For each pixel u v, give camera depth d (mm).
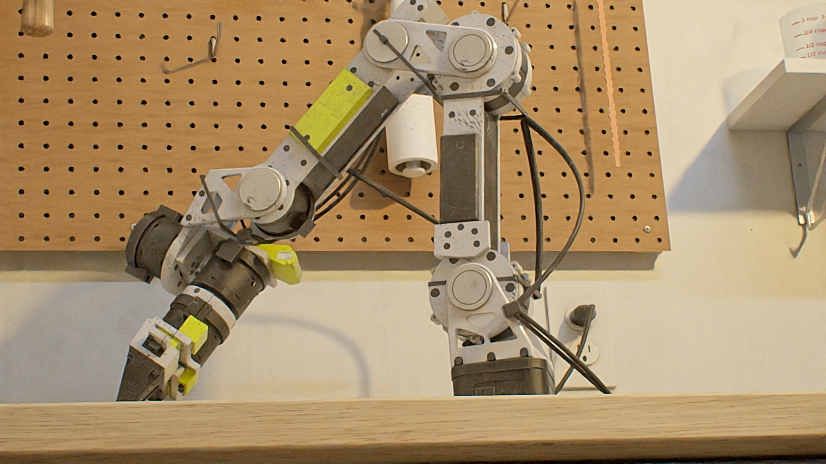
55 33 2033
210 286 1797
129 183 1996
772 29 2245
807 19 2117
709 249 2135
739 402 1457
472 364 1682
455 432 1403
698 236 2137
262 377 1981
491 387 1673
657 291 2105
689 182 2157
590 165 2113
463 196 1741
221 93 2050
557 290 2075
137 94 2030
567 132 2120
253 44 2077
